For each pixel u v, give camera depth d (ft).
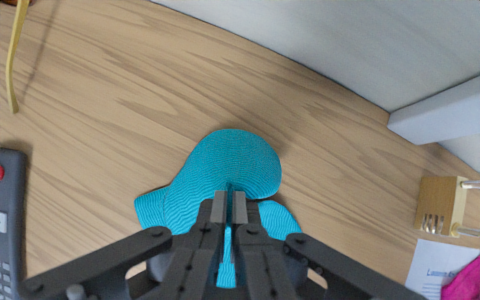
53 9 0.745
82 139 0.702
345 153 0.723
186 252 0.261
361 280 0.243
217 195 0.447
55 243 0.666
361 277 0.247
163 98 0.722
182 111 0.720
